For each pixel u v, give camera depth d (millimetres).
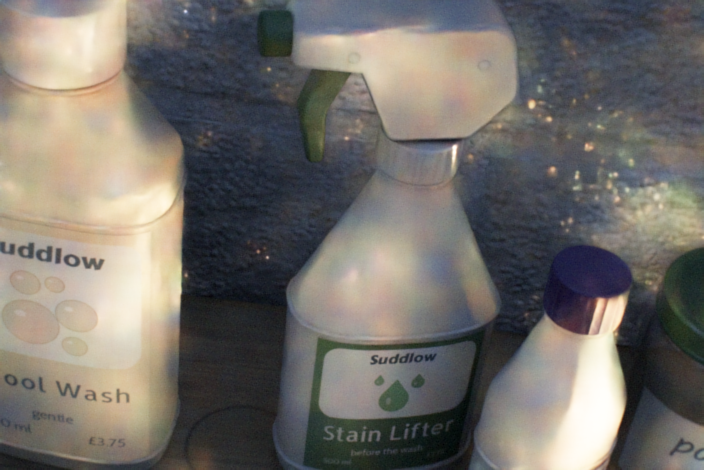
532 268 696
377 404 583
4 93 504
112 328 551
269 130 655
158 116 531
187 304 707
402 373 573
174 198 536
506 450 539
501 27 488
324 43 476
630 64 617
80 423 589
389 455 606
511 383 532
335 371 569
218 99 646
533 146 652
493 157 654
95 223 517
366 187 542
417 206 530
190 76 635
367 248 540
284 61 627
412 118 505
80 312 547
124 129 509
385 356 564
